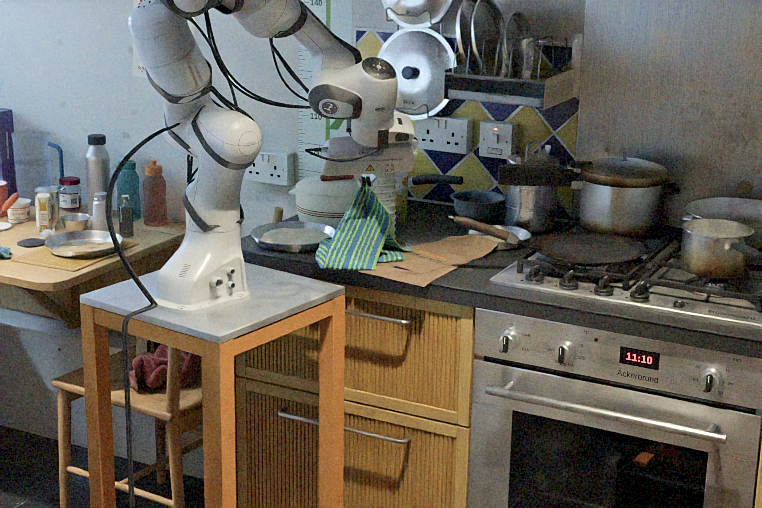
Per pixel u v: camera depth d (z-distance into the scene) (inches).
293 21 98.55
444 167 130.06
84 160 152.22
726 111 115.48
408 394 110.66
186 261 101.70
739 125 115.25
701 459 99.53
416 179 126.70
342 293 107.22
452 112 128.15
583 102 121.46
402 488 113.44
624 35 118.07
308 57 134.57
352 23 131.23
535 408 105.12
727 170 116.74
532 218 120.35
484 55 119.32
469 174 128.95
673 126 118.04
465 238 116.35
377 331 110.52
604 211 112.88
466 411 108.24
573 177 114.71
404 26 126.43
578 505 105.54
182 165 145.71
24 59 152.65
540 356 103.74
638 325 98.66
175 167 146.24
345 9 131.17
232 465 99.50
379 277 108.41
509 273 108.02
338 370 108.78
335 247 109.08
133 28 95.07
